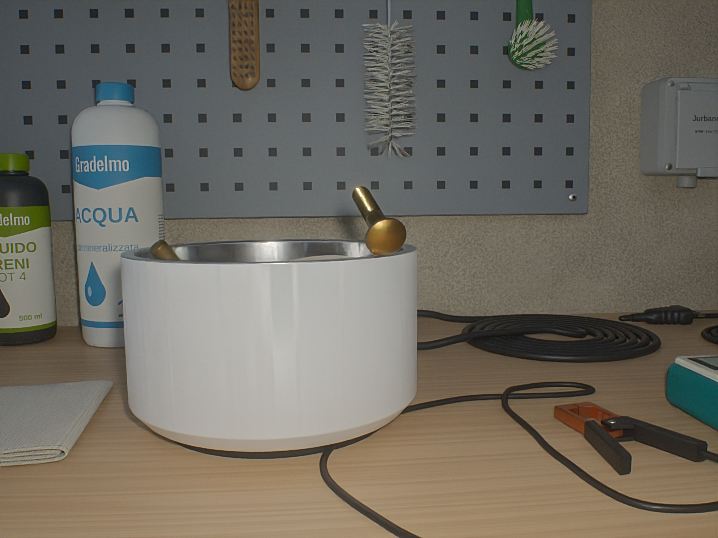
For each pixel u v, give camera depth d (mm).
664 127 710
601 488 303
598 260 772
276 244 493
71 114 689
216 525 278
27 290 622
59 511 290
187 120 700
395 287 360
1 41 675
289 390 328
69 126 690
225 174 709
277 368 326
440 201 732
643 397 448
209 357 326
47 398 430
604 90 751
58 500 301
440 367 536
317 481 322
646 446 360
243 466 341
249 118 705
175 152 703
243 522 281
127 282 358
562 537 265
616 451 326
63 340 650
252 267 319
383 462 345
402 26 708
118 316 607
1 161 617
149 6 684
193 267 323
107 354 590
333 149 716
